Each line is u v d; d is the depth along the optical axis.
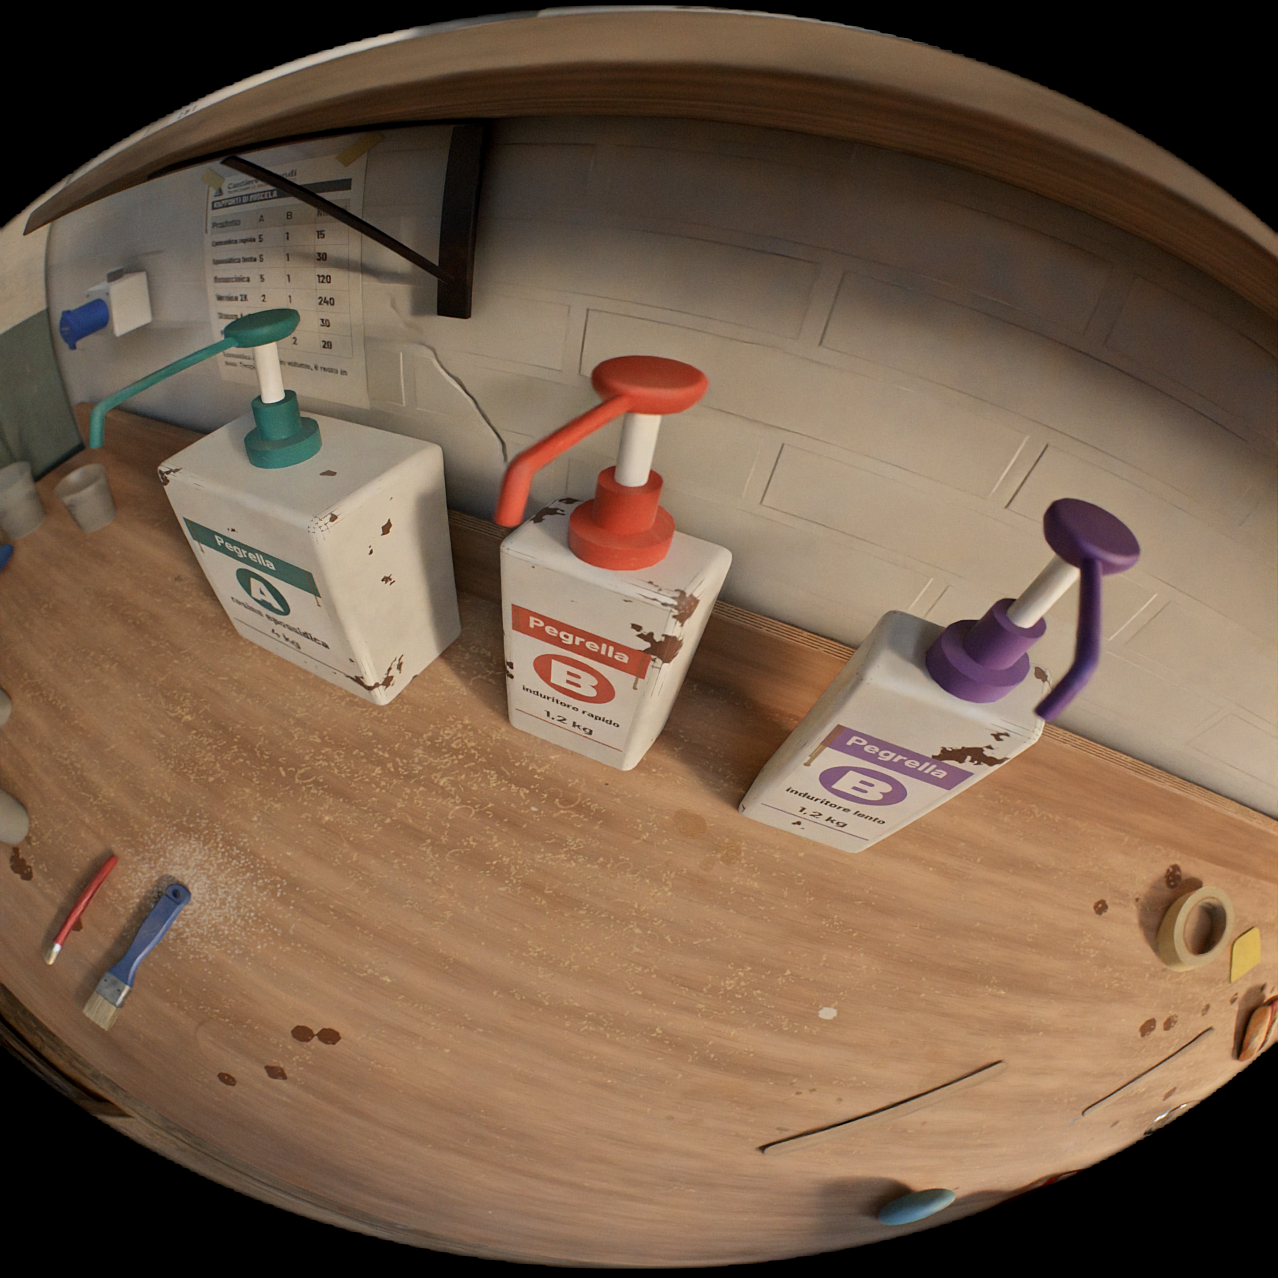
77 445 0.816
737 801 0.508
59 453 0.787
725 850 0.478
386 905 0.418
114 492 0.690
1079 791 0.485
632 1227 0.213
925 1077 0.339
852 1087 0.336
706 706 0.566
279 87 0.055
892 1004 0.391
